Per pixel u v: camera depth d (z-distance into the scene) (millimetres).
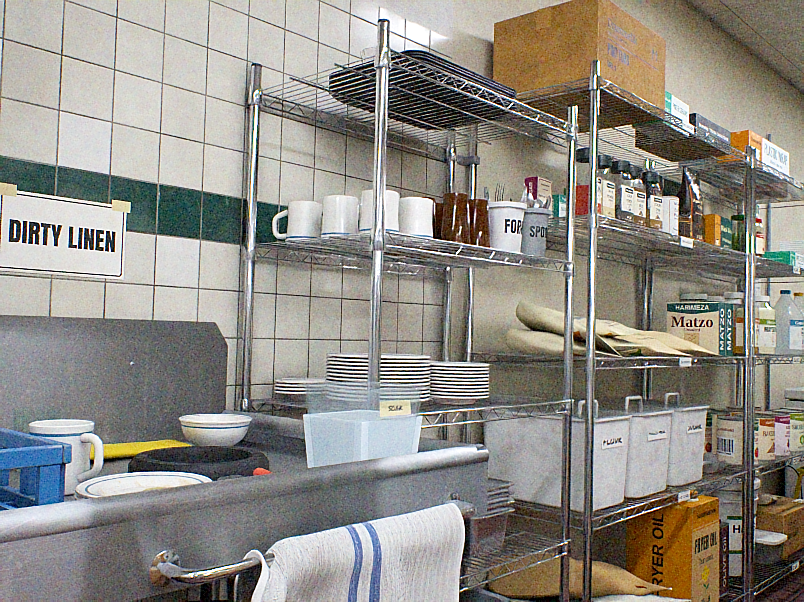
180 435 1633
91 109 1567
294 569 871
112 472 1267
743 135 3151
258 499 919
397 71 1681
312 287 1987
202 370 1688
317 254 2001
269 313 1886
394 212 1629
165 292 1683
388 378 1623
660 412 2462
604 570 2387
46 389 1444
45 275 1496
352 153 2095
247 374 1793
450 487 1180
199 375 1682
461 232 1788
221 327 1786
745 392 2985
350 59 2094
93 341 1515
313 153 1994
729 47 4114
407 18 2262
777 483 4601
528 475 2297
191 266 1730
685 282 3671
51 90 1508
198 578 799
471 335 2400
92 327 1542
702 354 2801
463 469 1203
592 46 2236
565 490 2032
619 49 2323
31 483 944
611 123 2631
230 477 1144
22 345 1413
